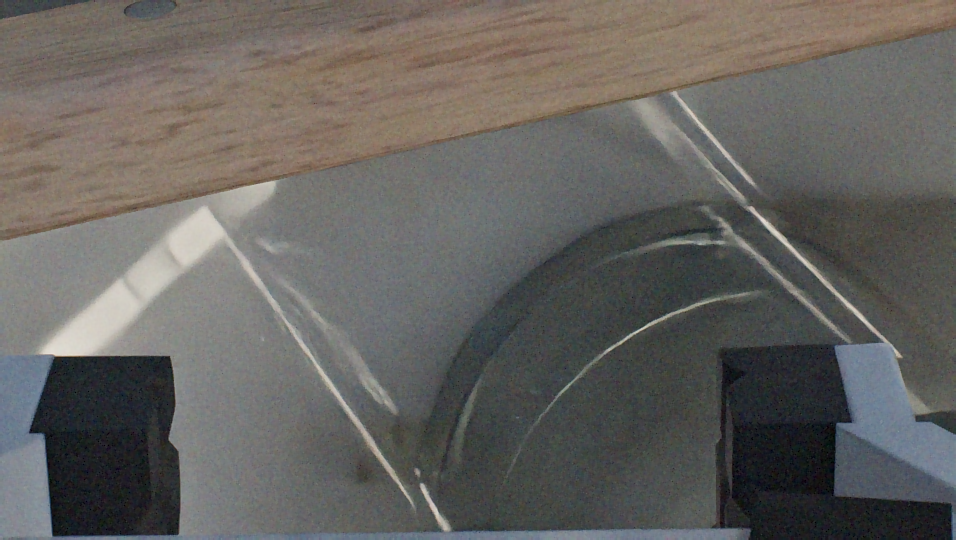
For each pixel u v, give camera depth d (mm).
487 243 470
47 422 222
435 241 467
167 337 458
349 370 470
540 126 465
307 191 456
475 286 472
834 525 183
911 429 217
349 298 466
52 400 226
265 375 466
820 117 481
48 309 450
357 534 187
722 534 186
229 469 470
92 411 224
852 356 230
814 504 188
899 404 222
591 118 467
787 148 481
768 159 481
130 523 223
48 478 222
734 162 479
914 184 491
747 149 479
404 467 480
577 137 468
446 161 462
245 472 471
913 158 489
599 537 186
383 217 462
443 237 467
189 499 470
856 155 486
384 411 475
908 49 481
